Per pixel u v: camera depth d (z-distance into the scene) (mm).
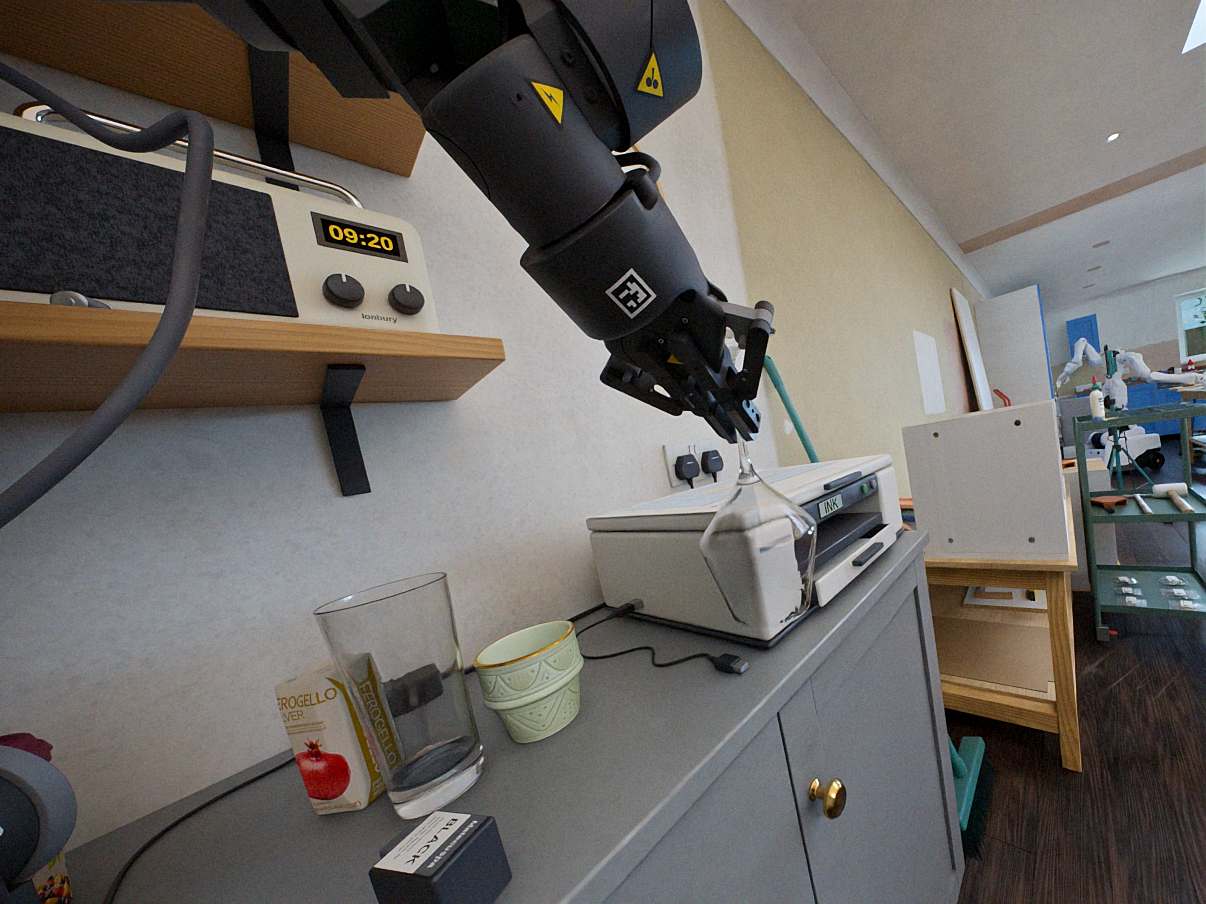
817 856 382
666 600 490
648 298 182
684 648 440
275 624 378
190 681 335
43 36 283
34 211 233
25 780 135
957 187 2428
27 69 294
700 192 945
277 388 345
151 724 317
